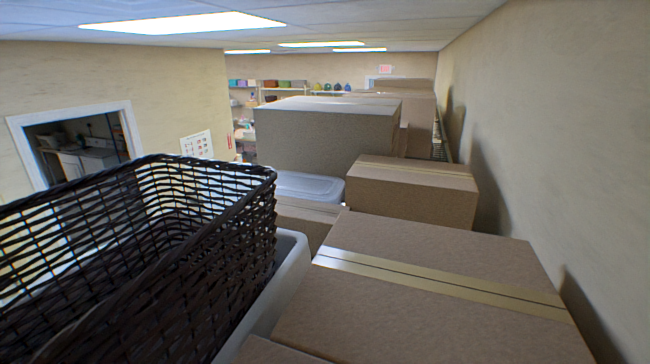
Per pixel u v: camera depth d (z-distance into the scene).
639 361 0.288
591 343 0.369
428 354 0.298
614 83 0.384
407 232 0.512
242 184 0.545
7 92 2.160
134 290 0.245
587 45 0.461
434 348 0.305
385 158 1.028
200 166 0.569
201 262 0.332
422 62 6.786
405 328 0.328
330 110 1.113
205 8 1.171
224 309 0.402
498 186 0.857
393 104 1.252
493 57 1.111
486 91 1.168
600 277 0.368
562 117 0.517
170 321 0.303
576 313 0.409
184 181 0.595
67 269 0.465
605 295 0.355
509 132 0.812
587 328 0.381
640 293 0.301
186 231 0.645
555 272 0.479
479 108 1.271
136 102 3.181
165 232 0.678
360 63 7.296
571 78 0.501
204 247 0.339
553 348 0.302
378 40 3.082
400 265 0.430
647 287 0.292
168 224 0.642
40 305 0.454
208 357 0.378
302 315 0.347
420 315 0.345
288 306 0.361
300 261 0.536
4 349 0.393
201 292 0.345
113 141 5.366
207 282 0.350
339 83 7.670
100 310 0.221
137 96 3.184
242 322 0.395
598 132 0.408
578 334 0.317
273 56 8.050
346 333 0.324
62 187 0.449
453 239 0.490
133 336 0.256
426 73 6.840
